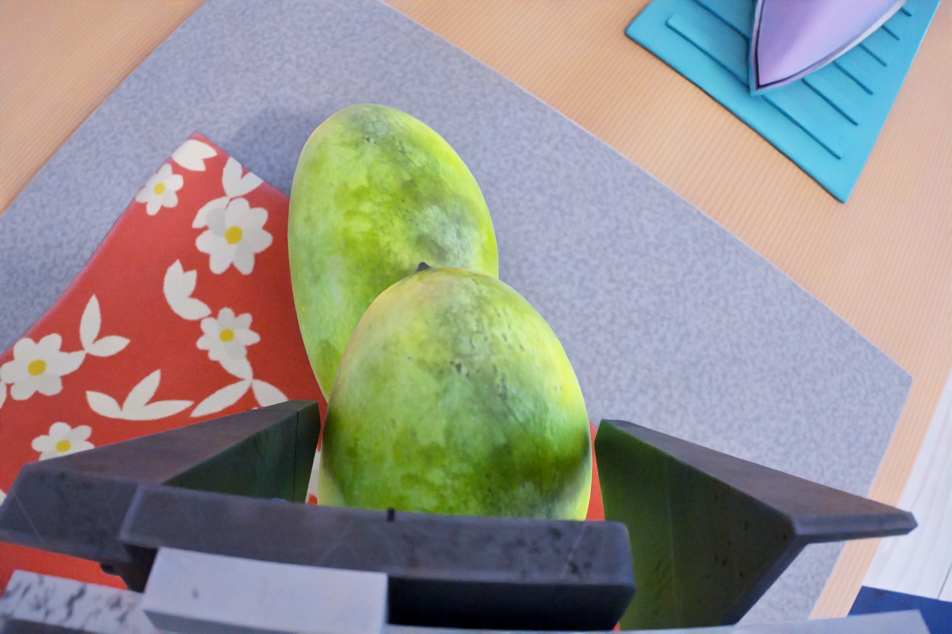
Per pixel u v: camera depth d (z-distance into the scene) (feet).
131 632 0.172
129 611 0.177
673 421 0.835
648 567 0.381
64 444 0.736
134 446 0.272
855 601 1.346
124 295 0.799
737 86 1.040
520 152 0.921
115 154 0.856
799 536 0.222
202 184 0.855
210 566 0.178
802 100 1.051
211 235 0.835
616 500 0.468
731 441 0.835
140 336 0.787
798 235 0.986
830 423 0.857
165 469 0.236
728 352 0.870
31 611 0.170
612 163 0.933
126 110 0.878
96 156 0.852
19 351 0.761
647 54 1.052
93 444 0.742
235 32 0.933
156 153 0.863
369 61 0.940
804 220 0.995
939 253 1.014
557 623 0.208
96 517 0.199
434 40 0.962
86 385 0.761
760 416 0.849
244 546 0.185
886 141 1.068
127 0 0.983
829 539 0.225
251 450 0.334
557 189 0.911
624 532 0.205
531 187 0.907
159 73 0.900
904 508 3.926
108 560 0.189
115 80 0.937
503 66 1.011
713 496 0.300
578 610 0.201
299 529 0.192
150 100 0.886
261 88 0.909
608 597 0.195
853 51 1.106
